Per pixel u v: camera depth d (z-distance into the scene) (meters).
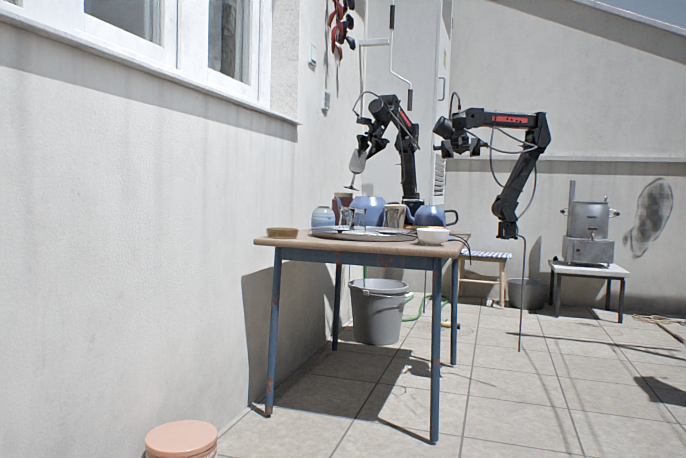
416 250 1.416
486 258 3.267
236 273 1.570
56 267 0.920
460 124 1.672
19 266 0.848
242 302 1.618
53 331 0.921
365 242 1.525
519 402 1.798
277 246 1.534
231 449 1.412
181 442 1.116
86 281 0.990
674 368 2.216
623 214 3.327
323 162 2.301
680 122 3.210
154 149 1.166
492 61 3.494
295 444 1.451
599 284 3.390
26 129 0.847
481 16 3.497
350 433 1.528
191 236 1.326
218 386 1.499
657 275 3.293
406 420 1.627
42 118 0.876
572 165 3.393
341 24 2.216
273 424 1.570
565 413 1.718
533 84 3.432
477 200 3.572
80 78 0.951
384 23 2.889
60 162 0.917
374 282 2.626
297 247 1.514
